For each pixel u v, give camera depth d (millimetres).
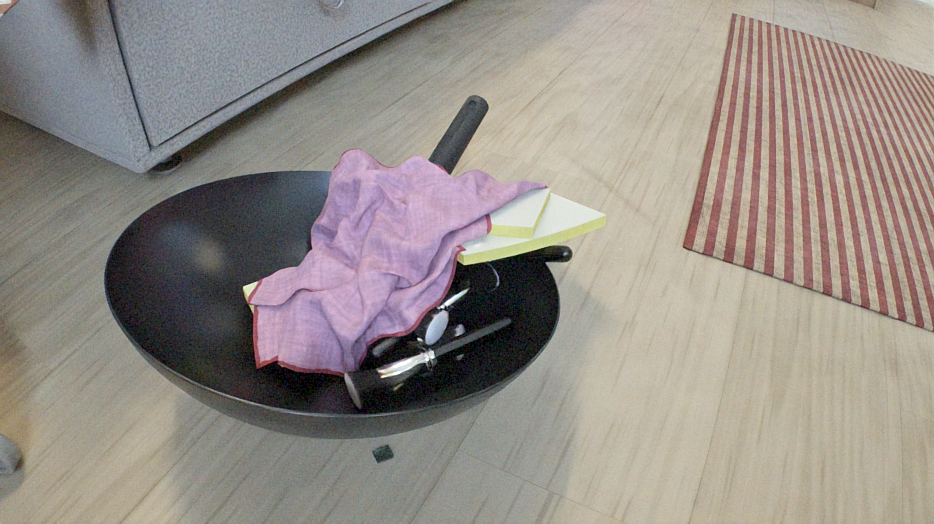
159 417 435
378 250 460
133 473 392
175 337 397
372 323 450
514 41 1117
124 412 435
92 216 643
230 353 434
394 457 424
